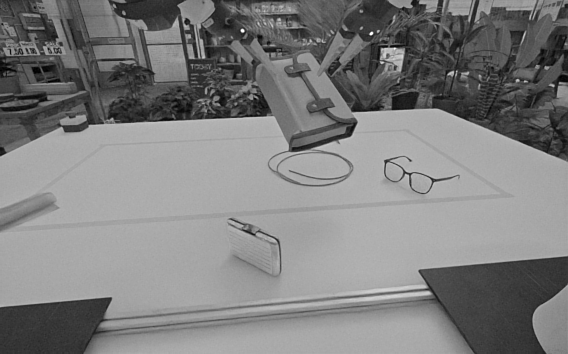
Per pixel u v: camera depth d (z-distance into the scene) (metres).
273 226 0.571
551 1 6.568
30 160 0.914
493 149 0.905
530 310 0.360
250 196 0.679
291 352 0.345
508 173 0.754
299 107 0.602
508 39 2.375
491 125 2.000
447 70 1.954
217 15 0.534
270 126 1.186
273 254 0.426
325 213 0.608
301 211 0.617
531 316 0.352
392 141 0.992
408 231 0.547
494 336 0.331
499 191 0.672
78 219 0.610
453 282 0.402
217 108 1.653
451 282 0.402
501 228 0.549
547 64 6.862
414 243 0.516
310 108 0.587
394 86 5.629
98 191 0.719
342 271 0.460
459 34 7.232
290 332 0.368
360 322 0.379
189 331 0.373
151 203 0.661
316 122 0.581
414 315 0.386
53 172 0.828
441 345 0.349
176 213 0.622
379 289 0.402
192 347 0.354
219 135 1.096
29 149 1.006
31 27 5.699
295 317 0.388
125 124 1.265
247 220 0.592
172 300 0.417
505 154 0.867
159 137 1.091
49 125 4.059
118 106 1.637
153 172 0.812
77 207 0.653
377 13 0.469
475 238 0.524
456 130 1.082
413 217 0.588
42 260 0.499
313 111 0.583
